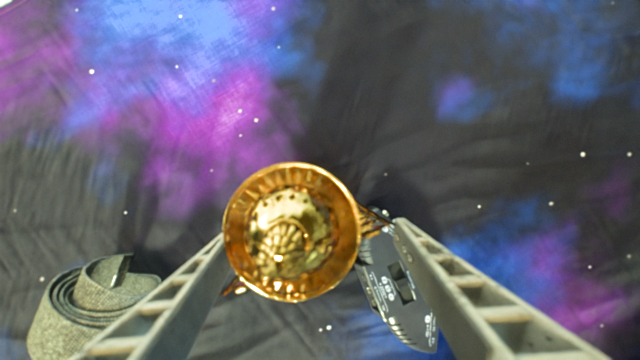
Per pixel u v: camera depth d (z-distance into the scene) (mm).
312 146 240
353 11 240
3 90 238
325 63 240
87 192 238
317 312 239
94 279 199
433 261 78
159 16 239
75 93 238
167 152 239
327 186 104
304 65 240
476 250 240
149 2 239
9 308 237
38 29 238
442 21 241
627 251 241
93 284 171
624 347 241
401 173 240
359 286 239
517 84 241
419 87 240
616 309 241
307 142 240
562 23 241
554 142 241
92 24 239
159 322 62
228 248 101
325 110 240
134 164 238
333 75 240
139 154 238
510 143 241
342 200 104
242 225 104
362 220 142
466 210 240
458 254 240
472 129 241
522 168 241
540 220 241
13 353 237
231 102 239
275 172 104
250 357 238
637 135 242
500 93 241
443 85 241
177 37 239
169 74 239
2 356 237
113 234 238
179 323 67
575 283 241
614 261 241
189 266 87
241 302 239
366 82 240
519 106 241
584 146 241
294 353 239
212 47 239
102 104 238
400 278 217
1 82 238
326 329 239
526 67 241
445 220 240
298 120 240
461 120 241
